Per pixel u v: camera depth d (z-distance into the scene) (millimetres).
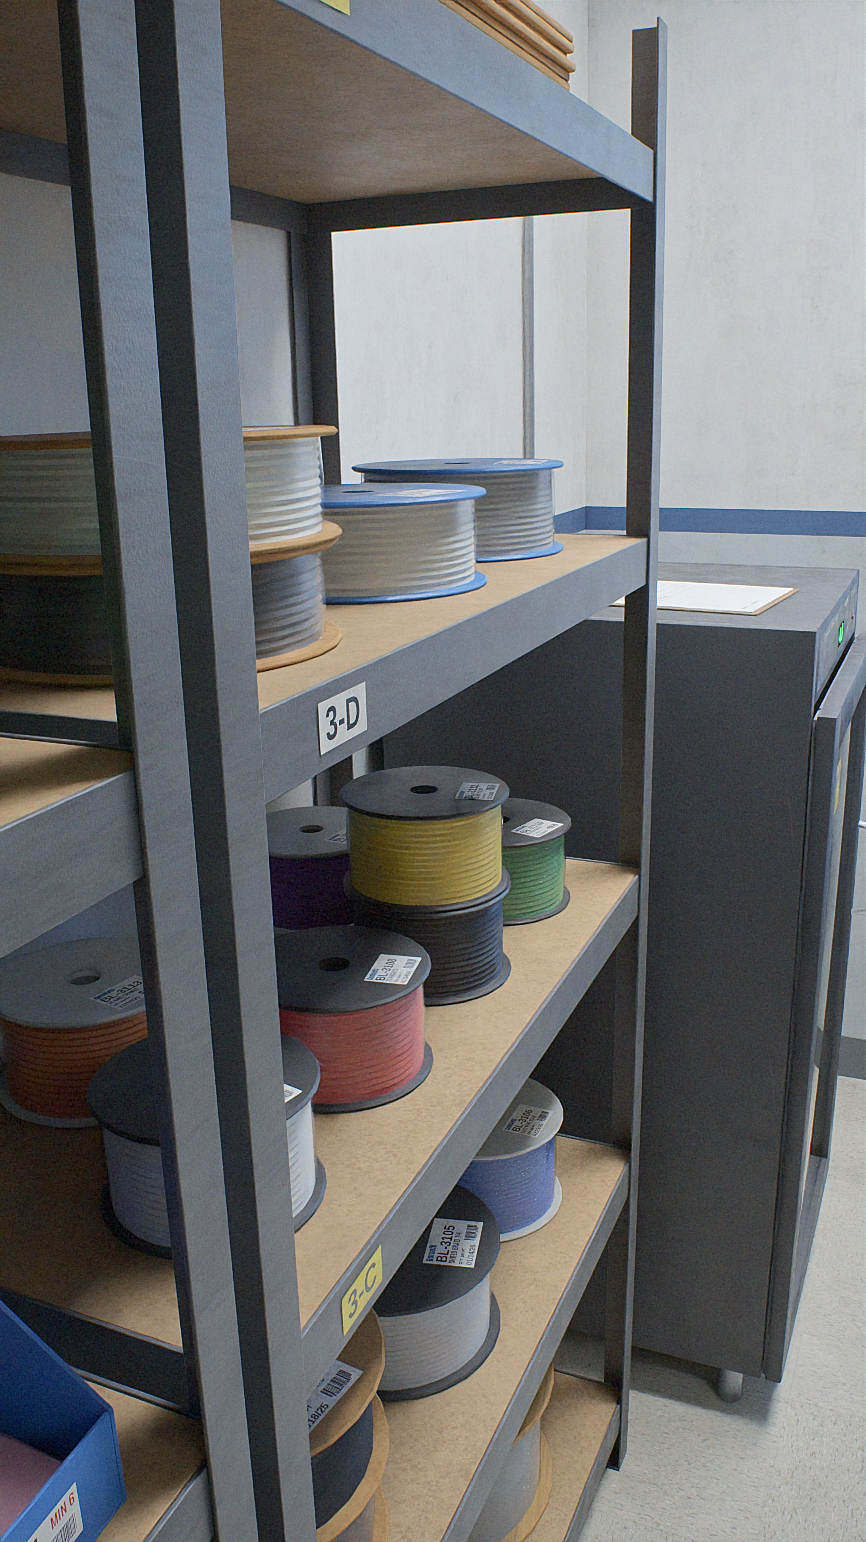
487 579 1100
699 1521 1660
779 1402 1861
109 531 564
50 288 1093
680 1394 1885
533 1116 1500
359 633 863
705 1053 1685
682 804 1603
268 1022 679
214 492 583
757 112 2311
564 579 1109
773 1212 1710
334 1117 1004
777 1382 1783
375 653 794
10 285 1047
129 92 496
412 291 1776
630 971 1567
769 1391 1883
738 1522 1655
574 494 2576
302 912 1346
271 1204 701
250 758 636
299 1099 855
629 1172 1611
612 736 1616
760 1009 1636
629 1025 1588
